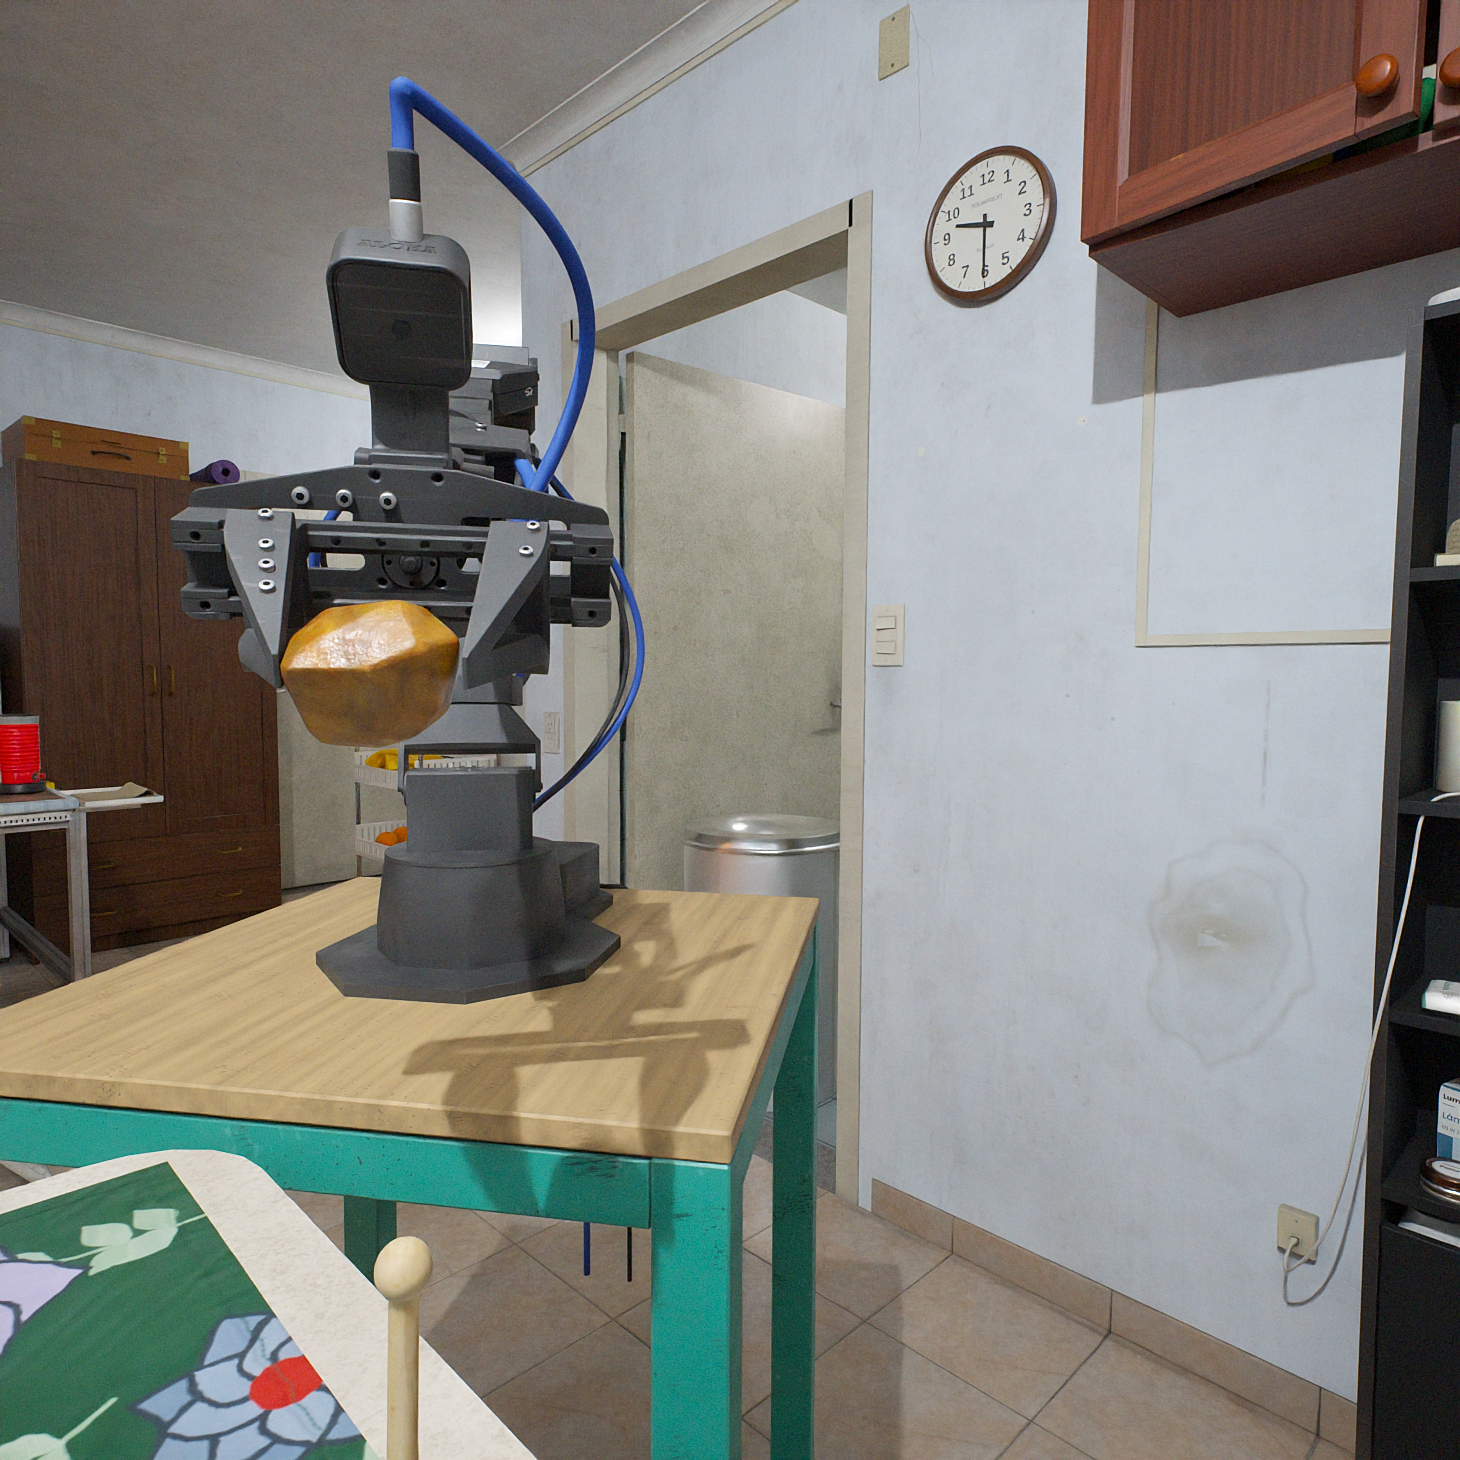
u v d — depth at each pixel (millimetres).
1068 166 1634
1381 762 1352
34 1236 407
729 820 2749
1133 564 1582
